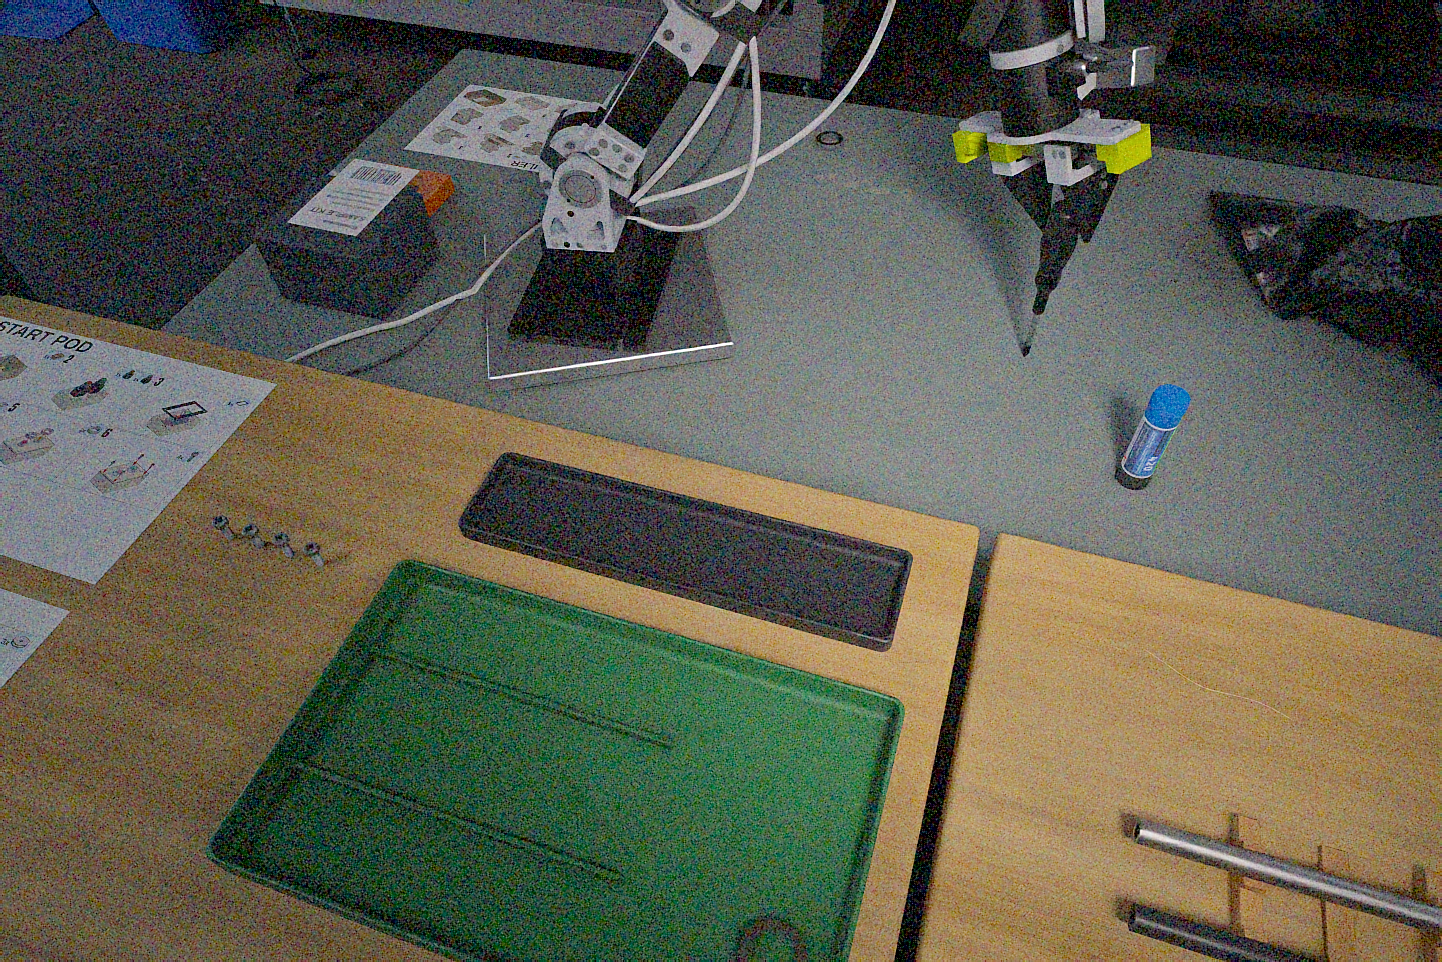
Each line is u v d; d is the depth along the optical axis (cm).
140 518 58.4
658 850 44.2
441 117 112.8
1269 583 67.3
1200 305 87.0
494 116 112.7
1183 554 69.1
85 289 219.1
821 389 81.2
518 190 102.4
